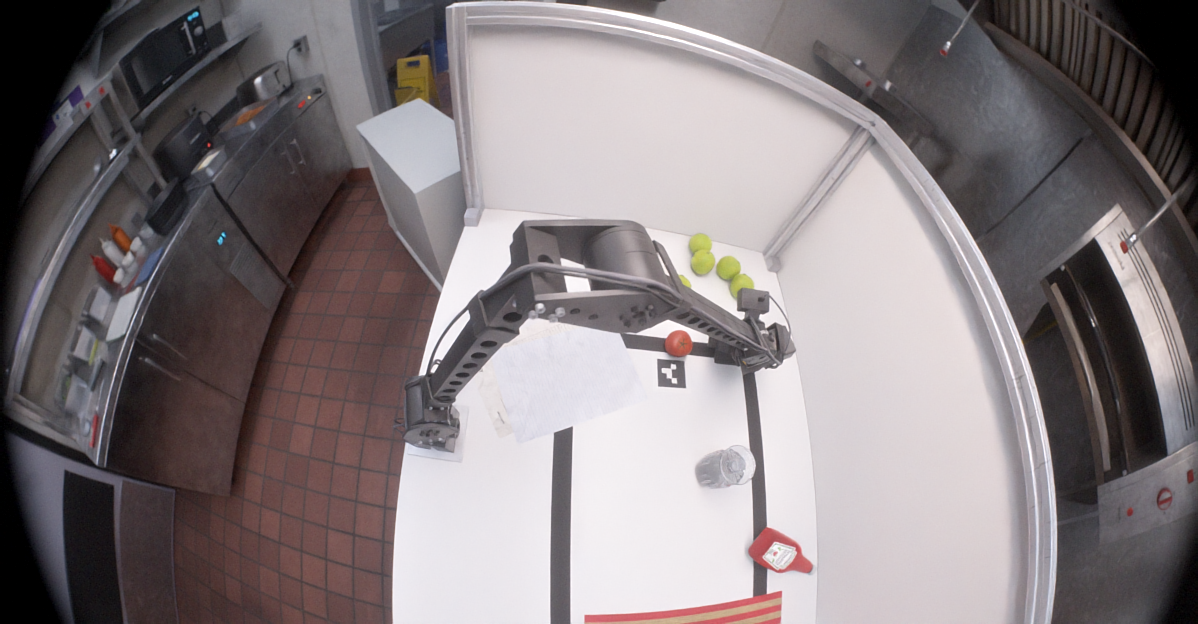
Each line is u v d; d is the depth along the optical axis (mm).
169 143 404
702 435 737
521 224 269
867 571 499
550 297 243
